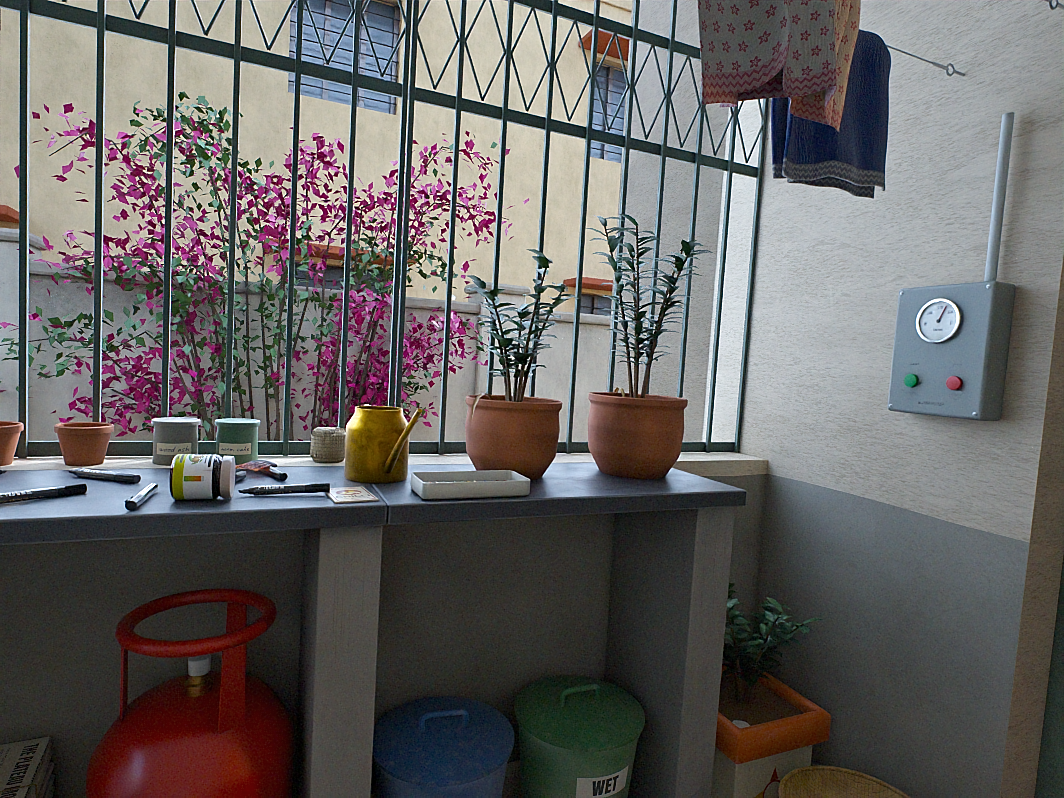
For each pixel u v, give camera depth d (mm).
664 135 1691
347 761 1046
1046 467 1186
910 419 1407
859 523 1517
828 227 1623
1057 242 1157
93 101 6158
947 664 1318
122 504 911
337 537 1007
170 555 1197
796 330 1710
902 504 1419
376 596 1041
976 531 1272
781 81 898
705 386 2049
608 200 8560
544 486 1223
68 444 1138
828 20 875
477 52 7652
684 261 1343
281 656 1296
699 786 1369
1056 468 1200
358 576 1026
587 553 1575
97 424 1214
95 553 1147
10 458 1126
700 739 1358
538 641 1540
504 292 4478
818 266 1649
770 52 844
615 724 1330
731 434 1931
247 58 1287
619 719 1349
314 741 1021
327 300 4084
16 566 1101
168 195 1242
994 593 1238
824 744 1591
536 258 1200
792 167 1153
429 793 1142
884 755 1442
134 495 966
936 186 1367
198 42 1250
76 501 912
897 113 1455
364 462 1152
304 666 1185
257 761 1022
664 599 1398
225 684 1002
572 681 1497
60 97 6051
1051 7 1133
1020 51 1222
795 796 1365
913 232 1412
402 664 1404
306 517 956
